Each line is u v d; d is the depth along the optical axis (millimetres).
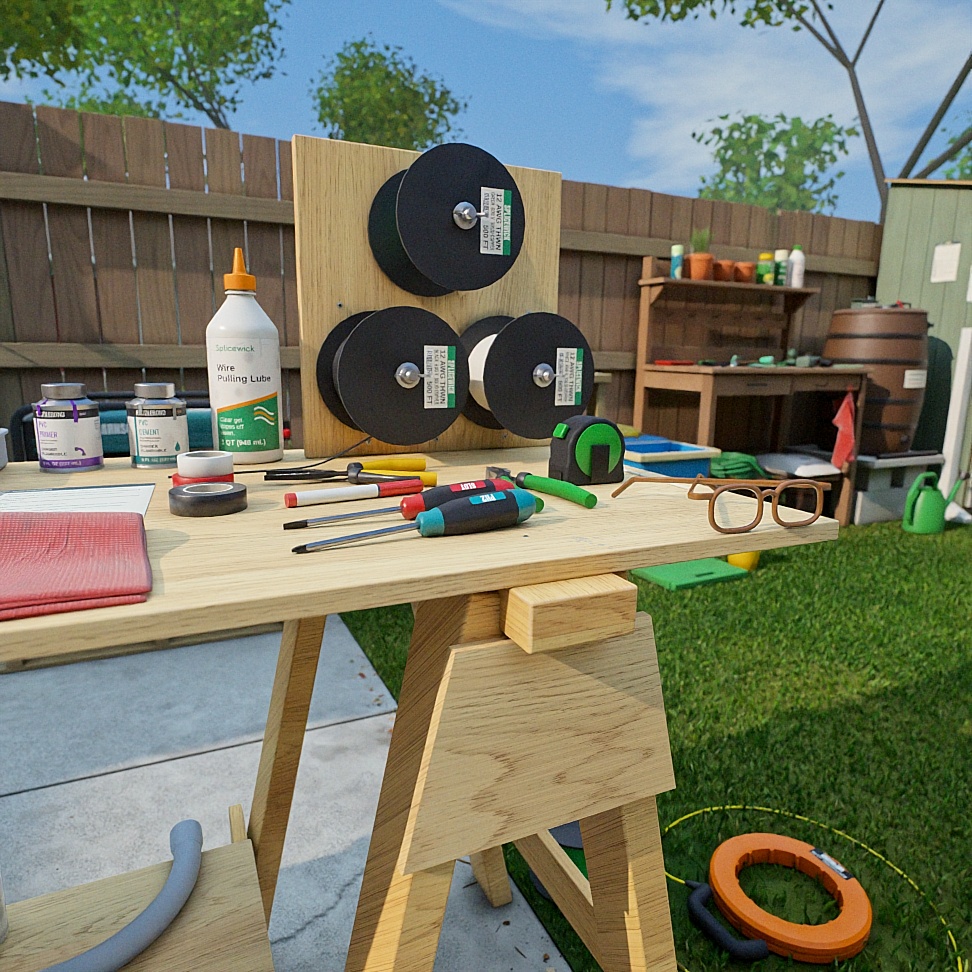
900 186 4226
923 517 3670
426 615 543
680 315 3733
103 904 836
